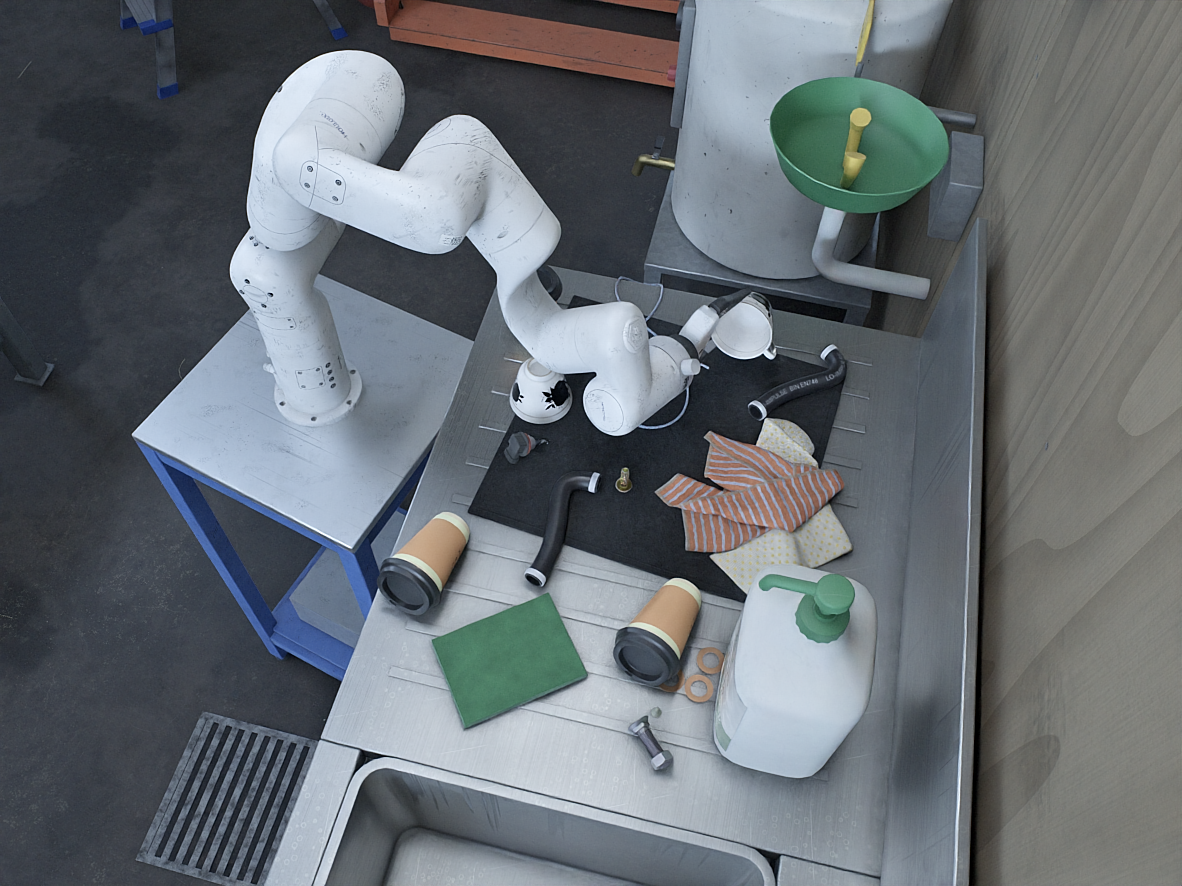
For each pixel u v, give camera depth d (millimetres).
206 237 2762
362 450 1402
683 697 1153
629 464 1319
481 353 1419
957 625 972
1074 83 1106
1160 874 592
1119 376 817
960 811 855
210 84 3125
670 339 1204
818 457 1334
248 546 2245
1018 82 1367
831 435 1359
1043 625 868
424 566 1153
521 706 1139
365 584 1410
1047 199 1121
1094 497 816
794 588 896
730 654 1068
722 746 1088
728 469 1310
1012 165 1309
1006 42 1492
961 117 1598
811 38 1626
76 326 2578
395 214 929
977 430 1075
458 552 1203
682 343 1221
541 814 1114
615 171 2950
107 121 3019
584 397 1157
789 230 1977
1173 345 729
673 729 1132
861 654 960
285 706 2048
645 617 1136
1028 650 890
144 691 2055
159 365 2516
